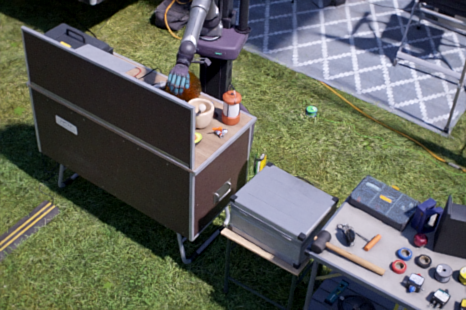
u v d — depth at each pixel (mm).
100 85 3048
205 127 3211
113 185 3431
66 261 3484
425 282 2607
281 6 5623
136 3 5550
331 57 5080
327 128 4449
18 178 3917
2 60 4851
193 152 2924
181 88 2846
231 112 3178
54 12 5385
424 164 4238
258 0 5679
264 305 3364
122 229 3689
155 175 3166
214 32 3572
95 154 3376
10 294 3302
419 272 2644
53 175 3972
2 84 4614
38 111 3486
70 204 3799
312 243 2677
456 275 2639
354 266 2654
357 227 2812
